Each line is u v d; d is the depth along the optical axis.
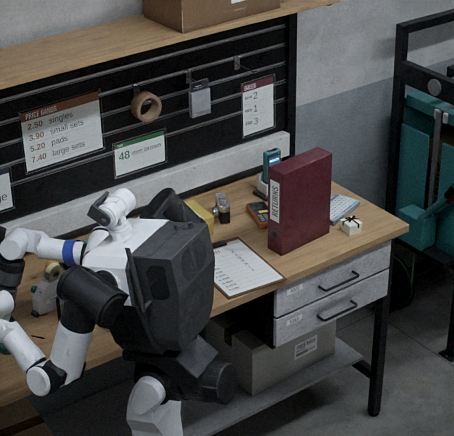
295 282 3.452
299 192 3.450
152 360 2.715
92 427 3.760
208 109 3.653
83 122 3.450
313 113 4.160
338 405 4.197
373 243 3.606
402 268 4.470
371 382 4.061
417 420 4.099
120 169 3.623
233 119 3.852
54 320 3.199
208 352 2.745
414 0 4.260
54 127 3.388
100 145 3.530
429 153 4.339
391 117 4.323
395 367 4.410
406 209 4.325
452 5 4.419
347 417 4.129
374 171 4.533
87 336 2.511
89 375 3.984
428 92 4.089
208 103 3.642
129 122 3.567
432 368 4.396
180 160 3.775
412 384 4.304
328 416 4.138
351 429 4.064
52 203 3.505
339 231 3.654
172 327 2.577
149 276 2.707
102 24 3.356
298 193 3.448
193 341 2.743
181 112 3.692
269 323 3.509
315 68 4.068
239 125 3.882
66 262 2.958
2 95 3.223
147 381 2.730
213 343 4.022
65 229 3.547
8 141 3.303
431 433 4.027
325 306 3.601
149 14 3.377
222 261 3.480
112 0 3.383
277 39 3.826
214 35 3.641
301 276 3.440
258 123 3.935
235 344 3.885
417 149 4.285
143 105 3.575
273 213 3.466
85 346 2.527
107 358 3.054
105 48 3.150
